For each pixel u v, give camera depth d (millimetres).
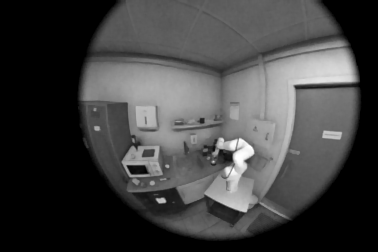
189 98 1183
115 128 324
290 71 565
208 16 390
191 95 1203
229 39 662
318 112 362
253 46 730
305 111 477
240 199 331
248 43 695
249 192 394
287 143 532
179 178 551
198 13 358
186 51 866
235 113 1200
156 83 870
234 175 395
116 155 227
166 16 315
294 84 534
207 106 1382
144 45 552
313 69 365
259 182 648
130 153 419
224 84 1478
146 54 729
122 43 348
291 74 560
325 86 302
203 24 469
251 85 985
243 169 364
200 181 661
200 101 1299
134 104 673
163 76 927
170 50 789
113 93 457
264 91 791
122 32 233
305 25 225
